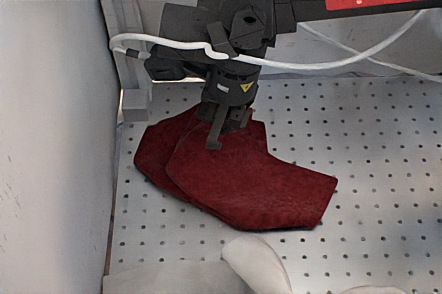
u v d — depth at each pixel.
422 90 0.951
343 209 0.834
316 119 0.923
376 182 0.857
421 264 0.785
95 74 0.771
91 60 0.750
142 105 0.902
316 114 0.929
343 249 0.800
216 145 0.706
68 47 0.639
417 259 0.789
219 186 0.829
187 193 0.824
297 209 0.818
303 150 0.891
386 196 0.844
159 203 0.846
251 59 0.642
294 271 0.784
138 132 0.917
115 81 0.915
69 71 0.633
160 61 0.723
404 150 0.887
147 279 0.745
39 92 0.524
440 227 0.815
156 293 0.730
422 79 0.964
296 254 0.797
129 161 0.888
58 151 0.581
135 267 0.792
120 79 0.904
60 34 0.605
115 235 0.819
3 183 0.438
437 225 0.816
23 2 0.486
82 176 0.677
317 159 0.882
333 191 0.846
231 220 0.818
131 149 0.900
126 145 0.904
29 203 0.499
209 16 0.636
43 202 0.539
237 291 0.767
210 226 0.824
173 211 0.838
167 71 0.724
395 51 0.919
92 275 0.727
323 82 0.965
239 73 0.682
